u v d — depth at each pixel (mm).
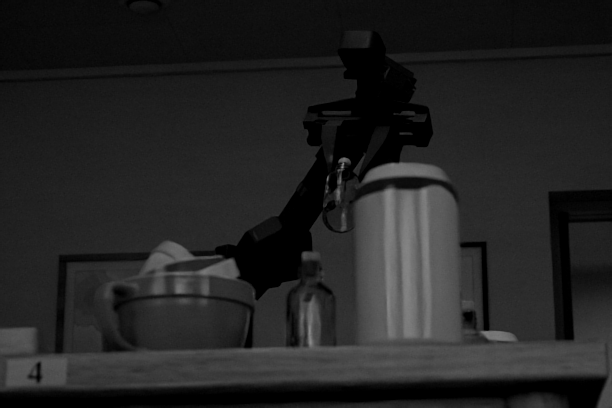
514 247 5790
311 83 6043
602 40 5888
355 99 1905
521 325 5712
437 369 1116
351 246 5857
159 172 6014
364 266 1197
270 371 1128
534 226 5803
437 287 1180
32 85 6164
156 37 5838
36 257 5977
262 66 6045
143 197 5994
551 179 5843
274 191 5945
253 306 1267
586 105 5903
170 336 1224
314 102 6021
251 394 1160
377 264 1187
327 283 5830
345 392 1154
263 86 6061
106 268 5925
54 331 5893
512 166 5872
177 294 1223
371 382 1120
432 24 5733
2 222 6028
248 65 6052
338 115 1928
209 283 1230
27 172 6071
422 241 1185
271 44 5909
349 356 1125
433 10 5611
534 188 5841
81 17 5655
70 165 6060
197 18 5669
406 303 1172
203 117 6053
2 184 6069
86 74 6114
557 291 5872
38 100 6145
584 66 5944
